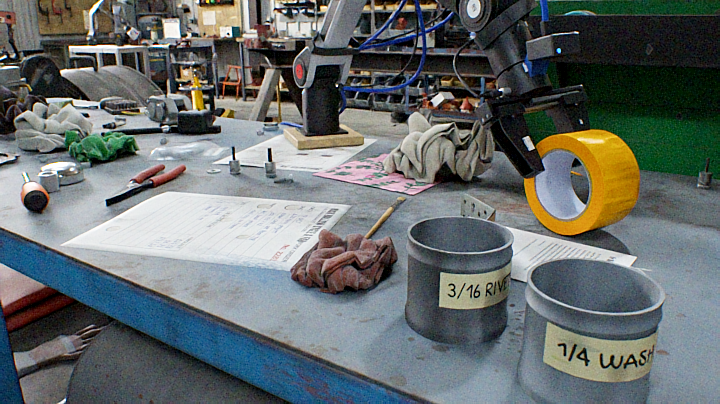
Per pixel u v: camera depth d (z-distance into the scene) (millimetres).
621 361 332
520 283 531
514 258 583
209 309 487
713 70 870
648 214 716
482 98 5758
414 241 432
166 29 7133
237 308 489
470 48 5819
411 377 392
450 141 833
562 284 404
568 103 682
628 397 343
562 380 346
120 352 866
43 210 748
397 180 869
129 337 888
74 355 1324
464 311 424
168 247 620
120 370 842
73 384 874
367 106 7390
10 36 3694
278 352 441
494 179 879
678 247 611
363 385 398
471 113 5864
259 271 557
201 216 717
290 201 777
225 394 757
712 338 435
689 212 723
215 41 8419
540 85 664
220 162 992
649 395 370
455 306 422
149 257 596
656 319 336
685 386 378
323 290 517
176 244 628
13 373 905
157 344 864
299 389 438
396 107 7146
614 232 657
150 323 539
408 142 866
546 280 396
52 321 1493
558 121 700
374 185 844
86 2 8711
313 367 422
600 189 590
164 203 765
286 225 686
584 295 405
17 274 1576
